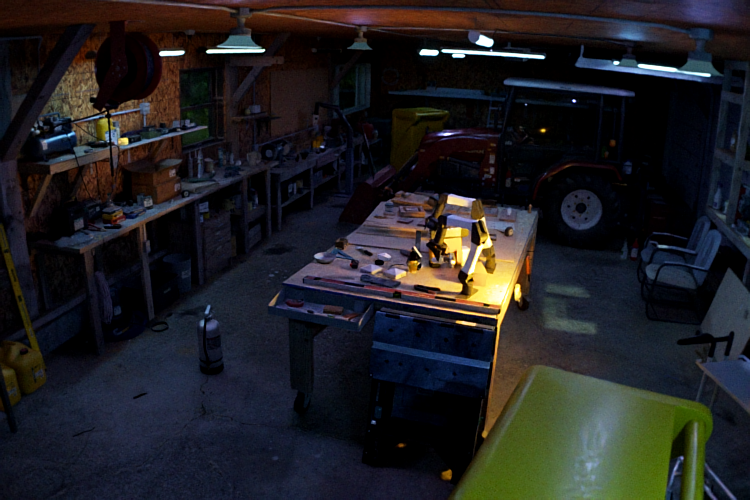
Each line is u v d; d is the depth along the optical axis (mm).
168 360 4622
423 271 3942
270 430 3820
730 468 3344
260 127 8362
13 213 4149
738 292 4718
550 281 6474
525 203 7724
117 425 3744
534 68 13187
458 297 3515
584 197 7508
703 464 1579
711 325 5091
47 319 4610
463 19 3541
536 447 1627
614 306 5842
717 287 5329
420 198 5391
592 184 7295
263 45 8085
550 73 13121
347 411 4066
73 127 4768
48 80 3632
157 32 5733
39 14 2385
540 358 4820
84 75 4791
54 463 3292
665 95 12479
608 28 3175
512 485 1473
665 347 4981
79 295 4997
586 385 1948
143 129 5511
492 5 2420
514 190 7710
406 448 3684
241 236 7213
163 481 3260
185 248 6145
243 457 3535
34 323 4459
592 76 12873
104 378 4294
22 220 4253
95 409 3895
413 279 3803
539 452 1605
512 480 1492
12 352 3939
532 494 1438
